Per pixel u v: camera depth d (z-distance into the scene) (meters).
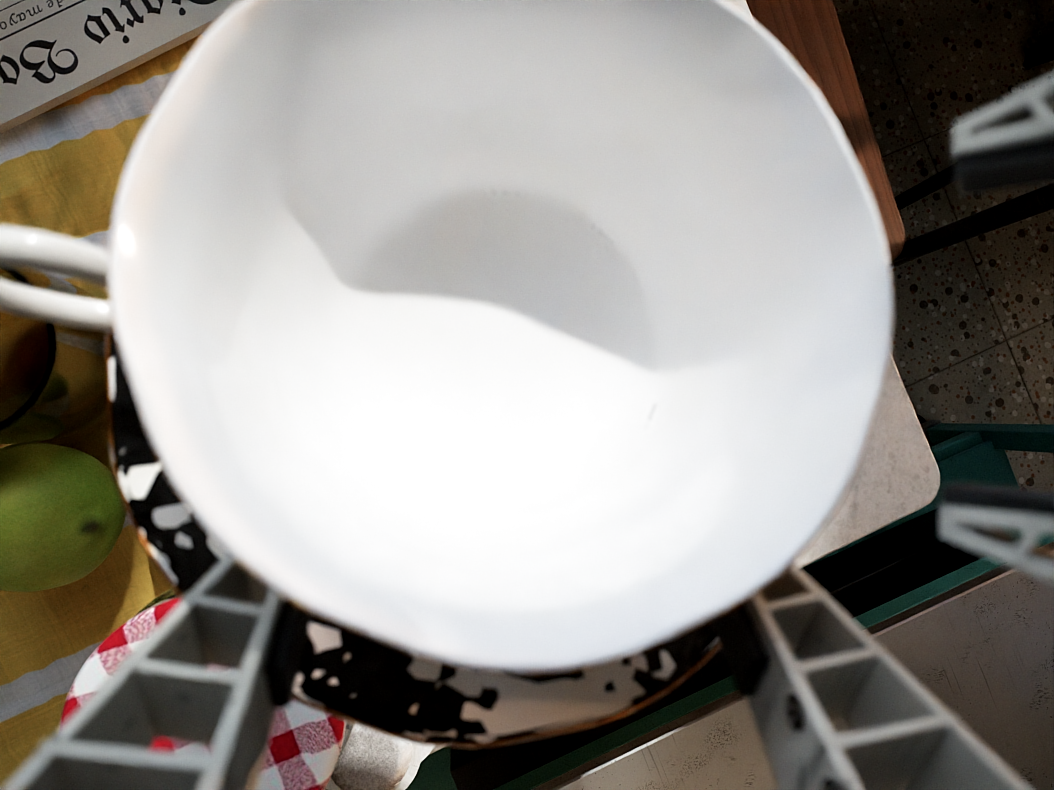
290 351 0.096
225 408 0.075
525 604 0.076
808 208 0.087
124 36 0.350
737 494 0.085
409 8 0.084
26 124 0.350
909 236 1.229
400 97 0.096
